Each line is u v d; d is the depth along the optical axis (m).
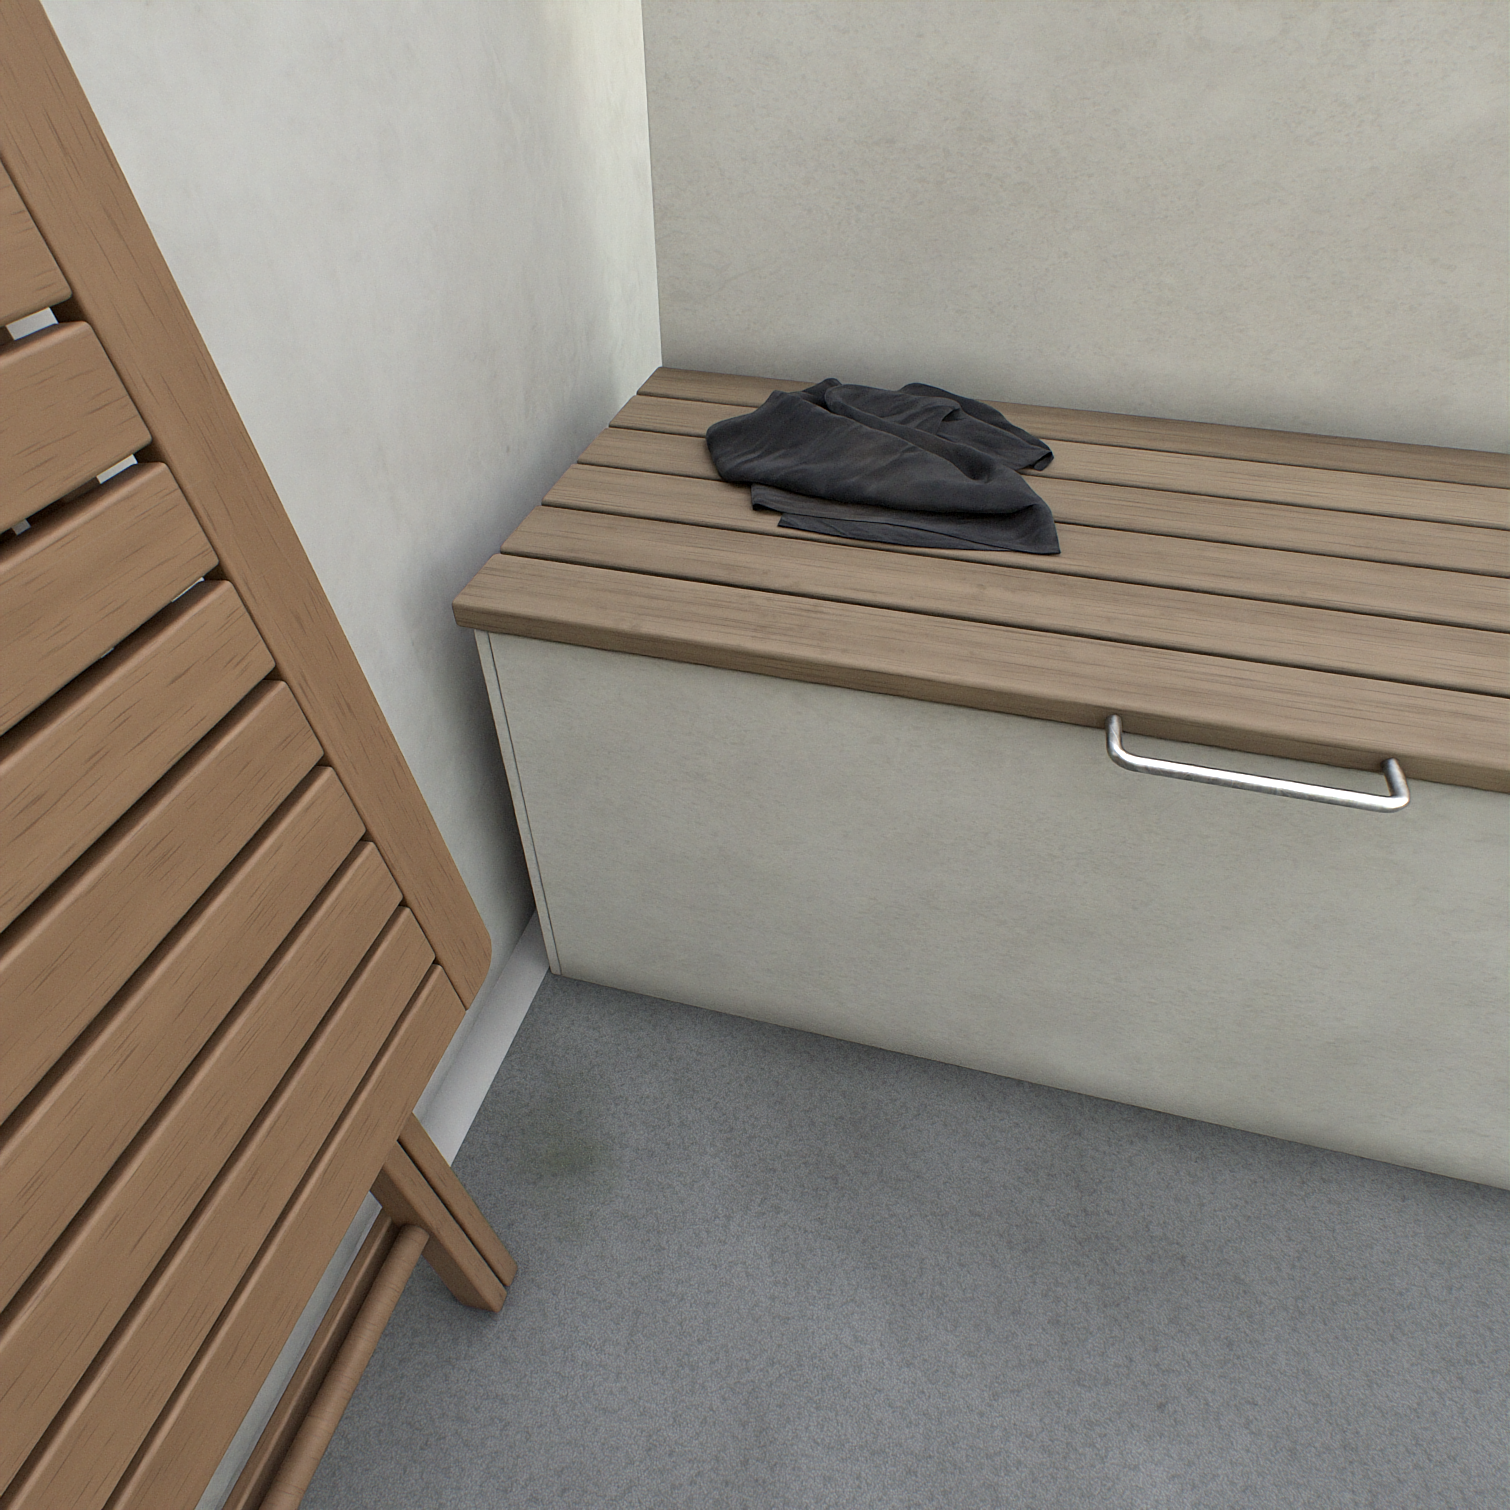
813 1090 0.906
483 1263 0.733
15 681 0.323
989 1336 0.754
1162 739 0.625
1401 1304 0.772
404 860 0.530
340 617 0.639
